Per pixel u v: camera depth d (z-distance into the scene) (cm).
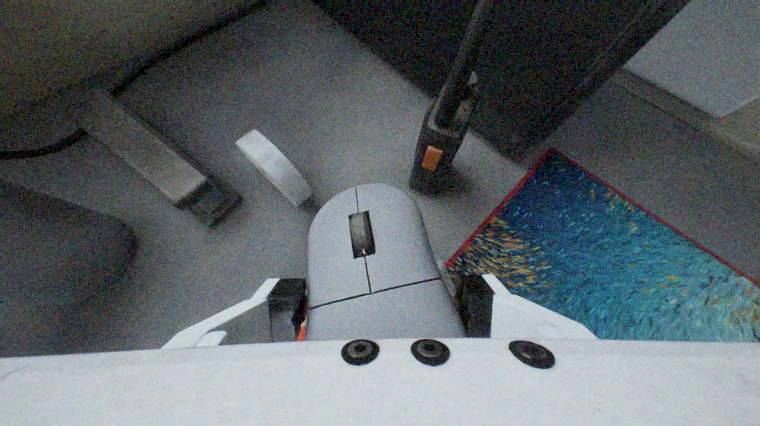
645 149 31.6
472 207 28.6
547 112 23.4
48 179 28.6
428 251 10.7
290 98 33.2
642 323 24.9
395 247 10.2
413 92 34.0
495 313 9.5
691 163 31.1
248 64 34.8
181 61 34.6
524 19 20.1
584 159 31.0
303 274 25.7
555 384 5.1
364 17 32.0
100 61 33.4
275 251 26.4
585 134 32.2
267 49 35.8
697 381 5.2
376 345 6.0
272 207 28.1
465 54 14.0
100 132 24.3
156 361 5.8
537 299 25.3
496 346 6.0
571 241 27.5
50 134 30.4
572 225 28.1
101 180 28.7
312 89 33.8
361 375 5.3
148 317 24.2
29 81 30.8
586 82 20.0
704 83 33.3
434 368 5.4
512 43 21.8
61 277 21.2
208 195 27.5
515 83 23.7
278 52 35.7
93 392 5.2
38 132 30.4
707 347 6.1
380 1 28.8
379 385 5.1
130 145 23.7
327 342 6.2
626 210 28.8
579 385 5.1
